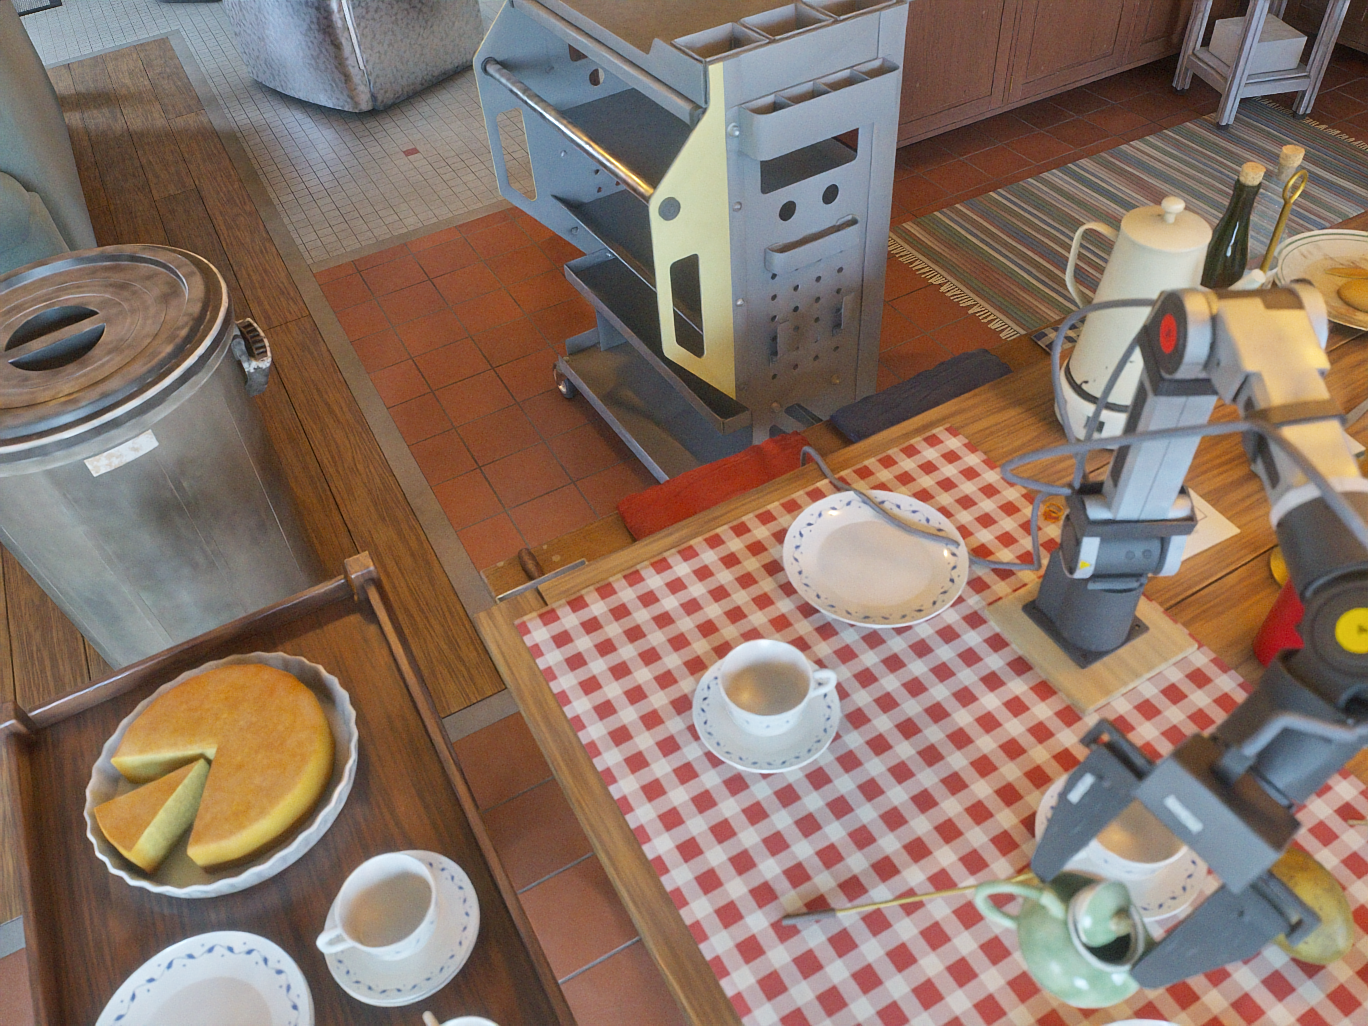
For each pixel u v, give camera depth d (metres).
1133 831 0.872
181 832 1.018
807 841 0.906
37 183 2.375
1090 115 3.365
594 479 2.334
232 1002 0.896
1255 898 0.541
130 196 3.470
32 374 1.507
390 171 3.441
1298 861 0.791
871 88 1.481
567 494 2.307
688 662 1.049
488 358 2.677
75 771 1.093
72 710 1.139
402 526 2.275
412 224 3.185
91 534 1.567
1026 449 1.228
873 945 0.839
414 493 2.346
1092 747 0.606
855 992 0.815
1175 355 0.694
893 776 0.944
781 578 1.116
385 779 1.061
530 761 1.842
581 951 1.600
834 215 1.677
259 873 0.973
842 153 1.788
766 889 0.879
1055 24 3.129
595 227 2.107
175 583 1.698
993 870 0.875
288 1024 0.875
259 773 1.005
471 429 2.486
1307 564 0.568
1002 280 2.744
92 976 0.937
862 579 1.096
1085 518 0.889
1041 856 0.604
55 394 1.466
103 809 0.992
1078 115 3.370
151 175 3.568
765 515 1.183
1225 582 1.069
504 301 2.853
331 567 2.205
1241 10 3.882
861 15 1.470
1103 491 0.906
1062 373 1.231
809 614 1.080
